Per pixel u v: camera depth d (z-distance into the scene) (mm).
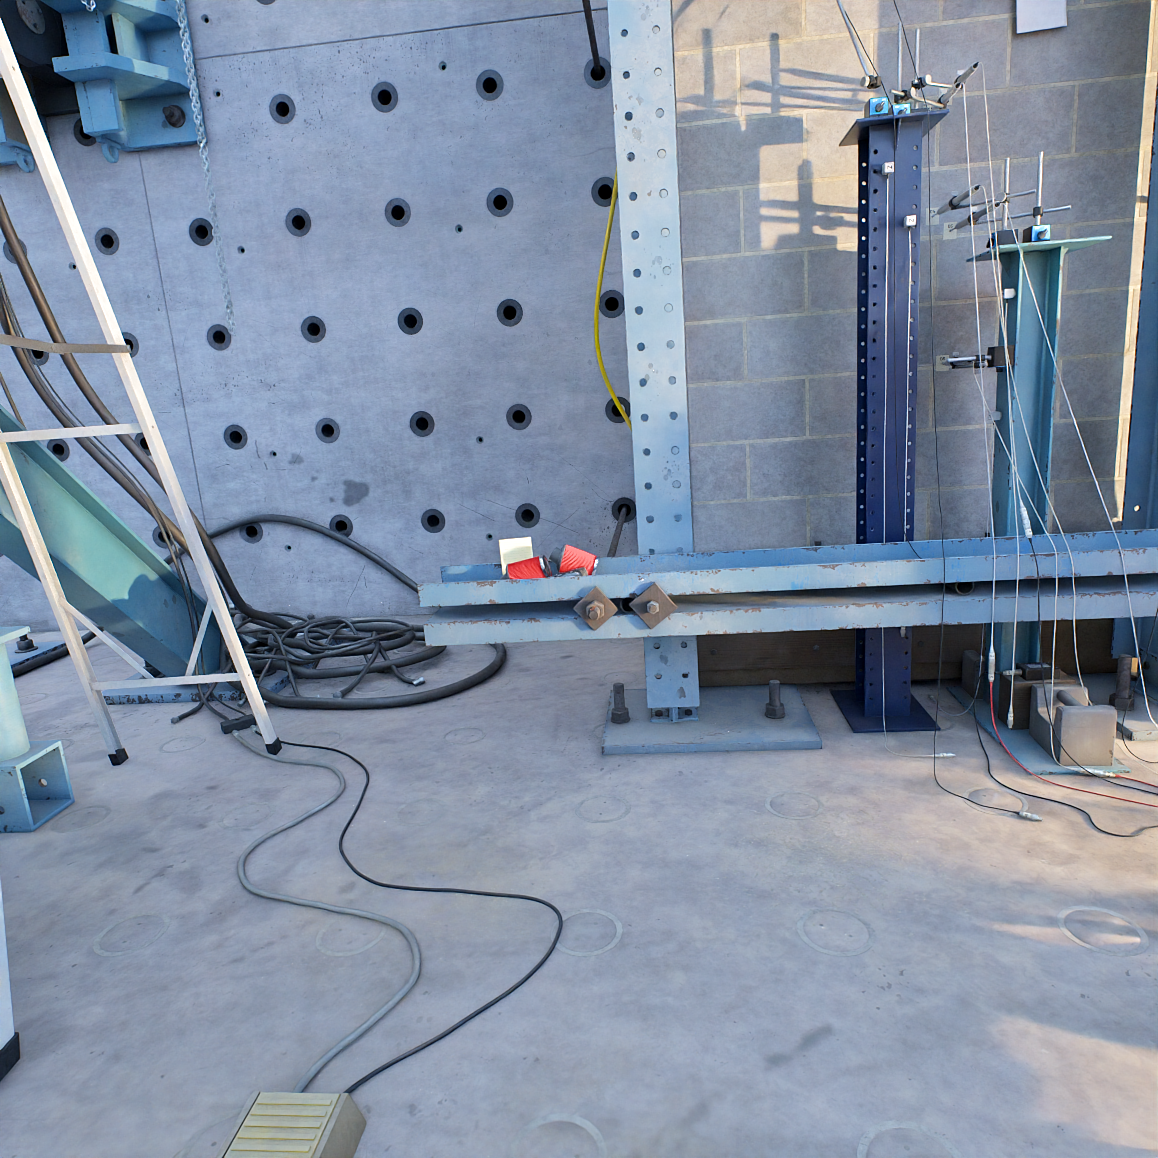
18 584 4443
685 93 2481
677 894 1733
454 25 3608
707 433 2711
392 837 2050
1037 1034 1302
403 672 3341
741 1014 1389
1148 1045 1266
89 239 3974
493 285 3851
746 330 2625
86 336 4087
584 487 4036
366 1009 1464
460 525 4139
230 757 2615
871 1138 1144
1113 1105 1169
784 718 2531
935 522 2711
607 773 2313
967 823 1924
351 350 3983
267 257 3916
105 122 3553
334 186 3813
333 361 4004
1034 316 2279
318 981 1546
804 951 1531
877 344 2293
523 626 2234
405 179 3777
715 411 2692
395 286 3893
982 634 2496
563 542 4111
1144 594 2063
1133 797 1985
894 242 2179
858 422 2466
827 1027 1347
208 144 3820
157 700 3179
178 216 3909
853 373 2626
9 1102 1316
